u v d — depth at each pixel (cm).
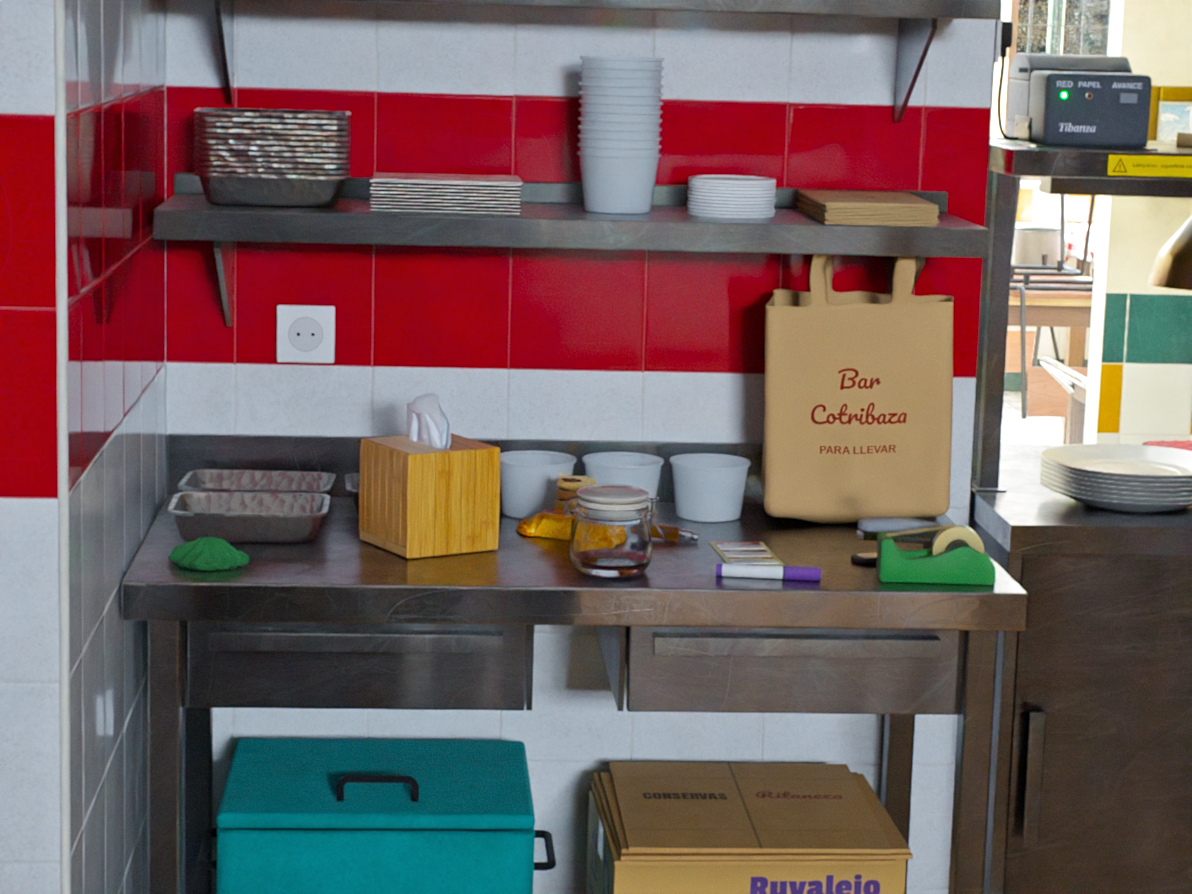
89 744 291.3
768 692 327.4
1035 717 364.0
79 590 280.2
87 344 283.6
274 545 340.0
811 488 360.6
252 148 343.6
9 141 261.2
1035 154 364.2
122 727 324.0
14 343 264.7
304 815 335.0
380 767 356.2
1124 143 370.2
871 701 328.6
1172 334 535.2
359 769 355.0
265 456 373.1
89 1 280.6
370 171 369.0
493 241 341.6
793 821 349.5
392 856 336.5
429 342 373.8
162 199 363.0
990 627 324.9
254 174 344.4
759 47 369.9
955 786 334.0
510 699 325.2
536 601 320.2
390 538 336.8
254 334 371.8
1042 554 361.9
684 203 371.0
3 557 268.4
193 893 377.9
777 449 358.6
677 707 326.9
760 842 340.2
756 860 339.3
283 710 381.7
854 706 328.5
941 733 389.5
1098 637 365.4
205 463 372.6
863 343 356.3
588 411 377.2
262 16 364.2
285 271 370.6
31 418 266.1
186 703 325.1
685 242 343.5
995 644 328.5
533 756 385.6
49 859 274.3
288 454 373.2
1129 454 387.1
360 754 362.1
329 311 370.7
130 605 316.7
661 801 356.7
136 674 339.4
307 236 339.8
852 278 376.6
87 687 288.8
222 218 338.6
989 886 370.3
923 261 351.6
